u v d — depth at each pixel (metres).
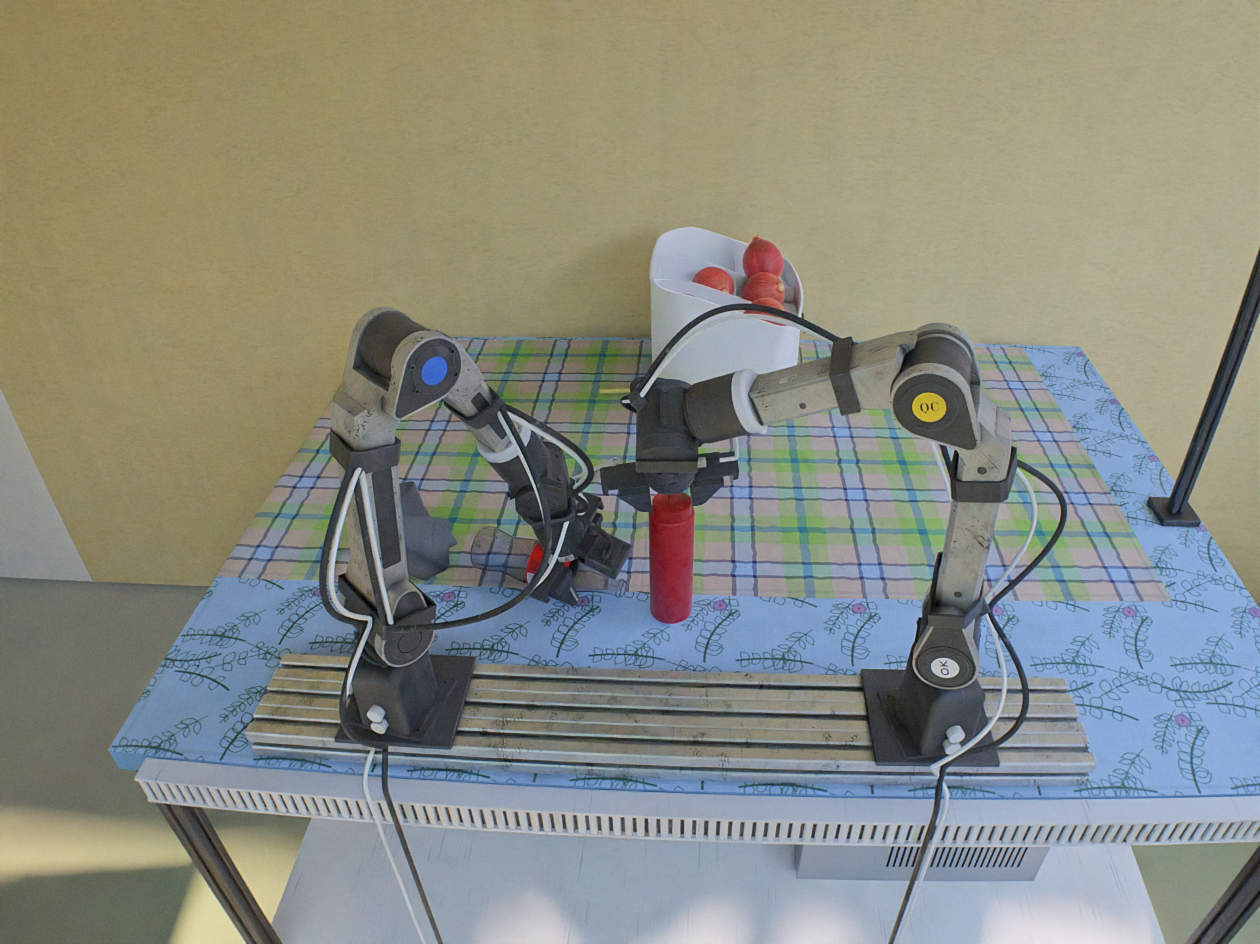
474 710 0.961
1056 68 1.463
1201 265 1.648
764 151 1.582
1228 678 1.010
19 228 1.730
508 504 1.329
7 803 1.738
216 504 2.135
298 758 0.957
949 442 0.698
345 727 0.826
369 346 0.776
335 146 1.613
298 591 1.180
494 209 1.672
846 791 0.911
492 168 1.626
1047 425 1.475
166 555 2.246
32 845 1.659
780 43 1.473
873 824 0.884
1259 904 1.030
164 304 1.821
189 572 2.277
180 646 1.097
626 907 1.354
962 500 0.743
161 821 1.716
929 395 0.680
